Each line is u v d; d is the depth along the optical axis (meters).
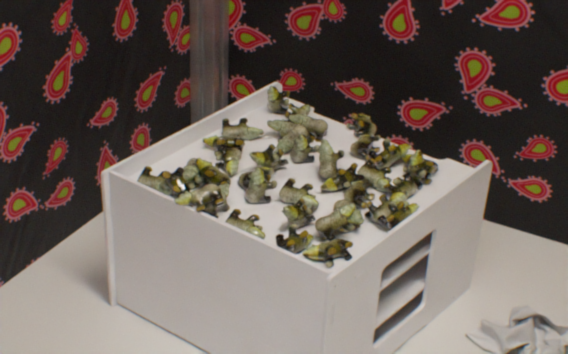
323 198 1.246
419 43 1.443
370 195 1.242
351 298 1.140
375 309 1.200
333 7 1.478
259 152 1.263
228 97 1.649
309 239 1.159
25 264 1.409
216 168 1.245
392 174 1.294
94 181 1.484
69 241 1.466
